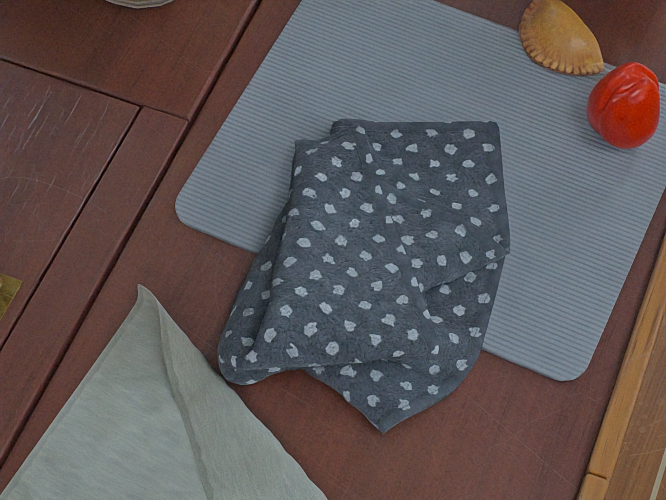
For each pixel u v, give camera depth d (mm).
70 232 972
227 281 952
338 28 1057
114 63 1046
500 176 984
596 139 1005
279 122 1014
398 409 889
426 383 908
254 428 886
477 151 995
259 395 909
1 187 991
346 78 1034
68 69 1043
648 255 962
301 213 922
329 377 898
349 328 878
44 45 1054
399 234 936
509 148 1001
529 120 1014
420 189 972
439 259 928
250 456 882
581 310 935
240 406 893
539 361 916
